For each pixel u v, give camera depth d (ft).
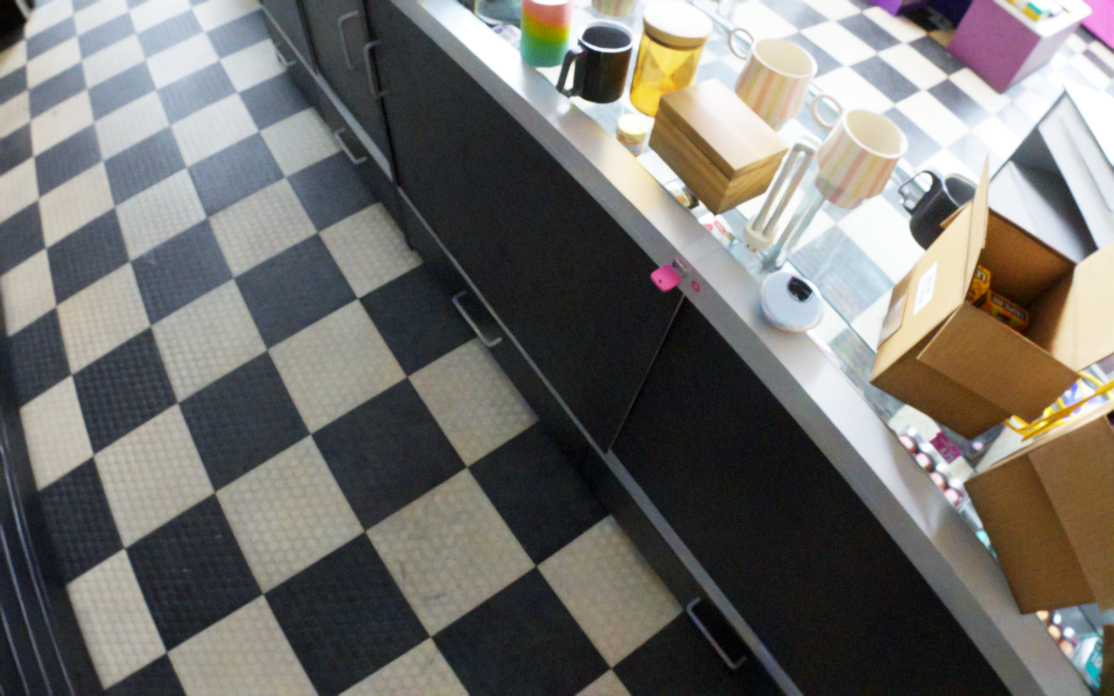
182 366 5.011
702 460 2.886
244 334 5.208
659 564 4.157
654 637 4.262
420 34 2.918
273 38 6.609
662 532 3.730
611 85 2.275
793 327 1.848
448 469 4.779
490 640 4.184
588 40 2.277
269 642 4.020
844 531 2.117
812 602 2.613
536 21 2.250
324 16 4.456
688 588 3.878
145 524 4.323
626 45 2.247
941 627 1.832
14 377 4.793
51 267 5.415
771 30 8.159
